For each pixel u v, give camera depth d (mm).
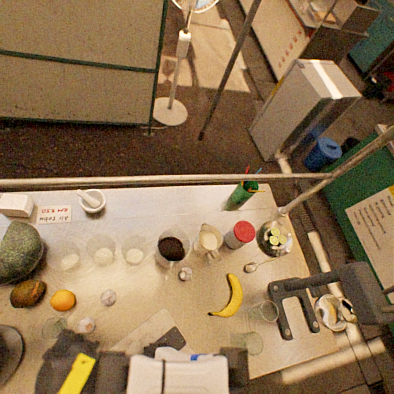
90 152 2035
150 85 1808
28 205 868
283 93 2120
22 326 720
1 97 1671
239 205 1180
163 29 1464
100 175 1961
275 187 2412
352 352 1841
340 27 2549
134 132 2259
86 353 500
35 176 1813
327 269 2127
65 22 1344
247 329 888
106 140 2134
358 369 1794
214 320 872
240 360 453
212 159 2360
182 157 2273
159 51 1581
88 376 440
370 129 3410
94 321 774
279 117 2217
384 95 3754
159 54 1599
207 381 428
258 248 1058
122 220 953
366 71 3934
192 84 2816
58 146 1981
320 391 1654
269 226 1117
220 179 739
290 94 2052
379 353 1895
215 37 3450
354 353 1848
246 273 989
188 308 868
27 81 1603
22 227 738
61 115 1897
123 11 1348
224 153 2440
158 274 895
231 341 855
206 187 1177
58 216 925
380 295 652
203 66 3042
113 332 774
